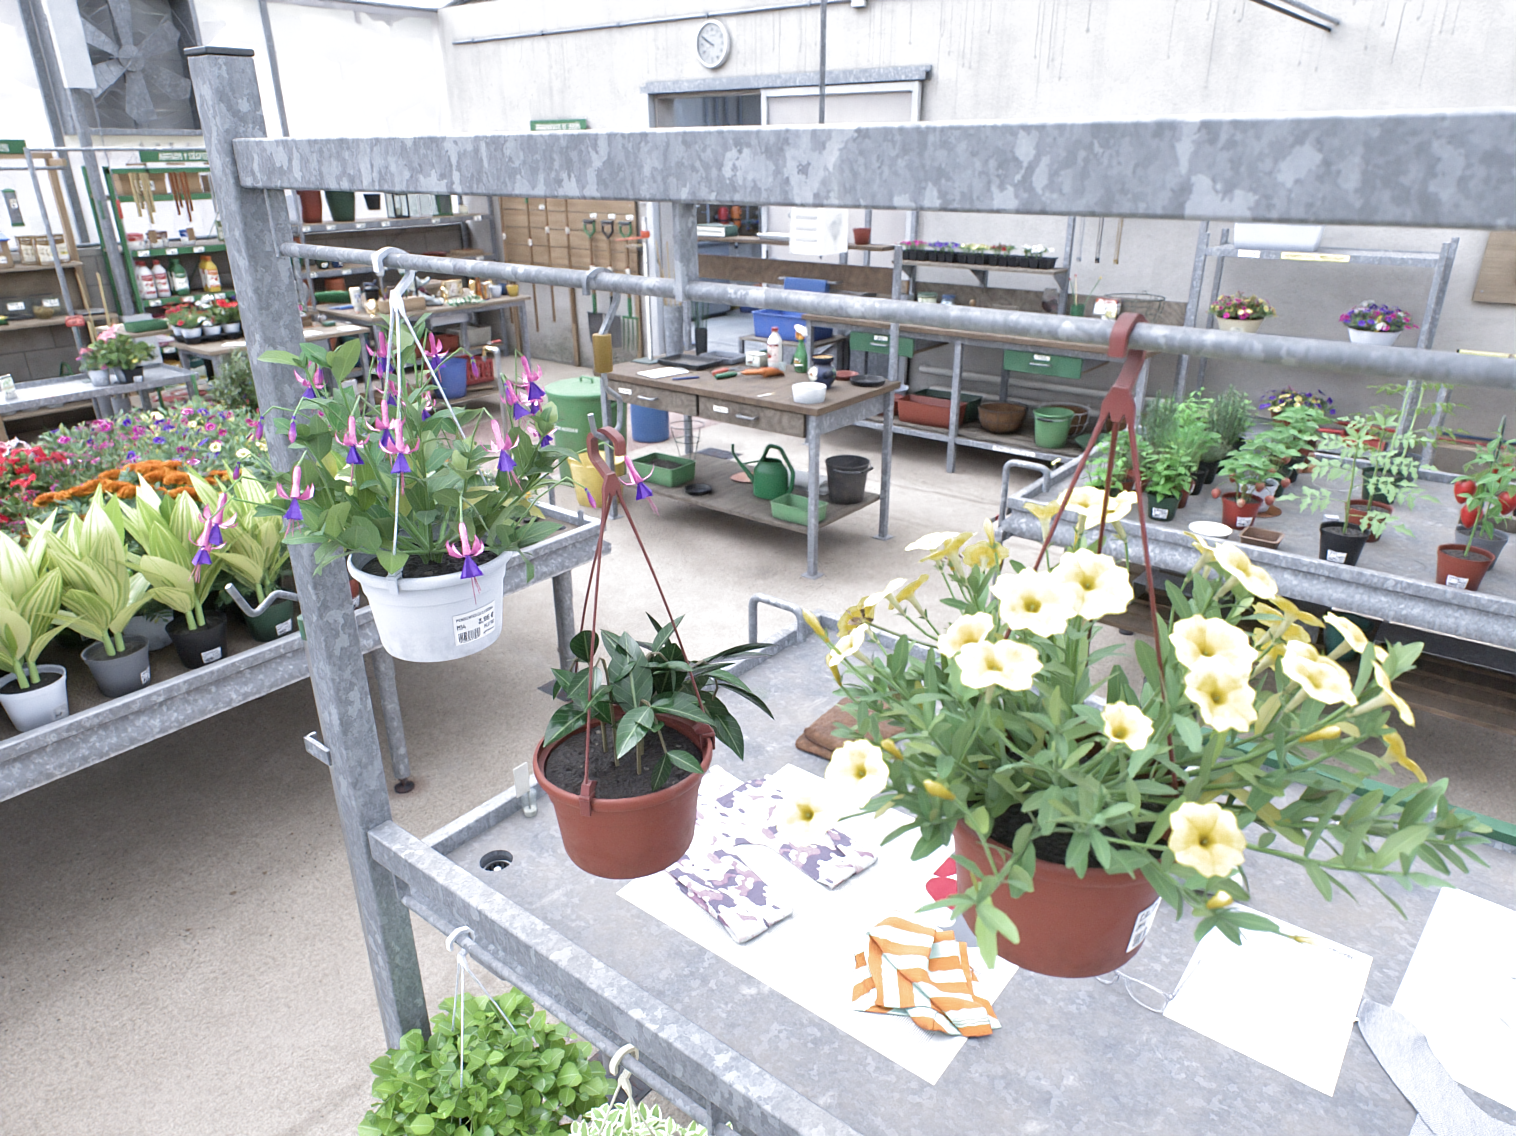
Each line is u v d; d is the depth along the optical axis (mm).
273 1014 2280
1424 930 1519
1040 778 555
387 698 2939
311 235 8345
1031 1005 1390
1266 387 5607
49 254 6761
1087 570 451
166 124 7535
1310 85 5047
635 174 587
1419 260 4585
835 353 7286
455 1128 1129
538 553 3202
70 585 2274
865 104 6537
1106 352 5208
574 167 615
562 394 5585
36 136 6813
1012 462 3436
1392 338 4855
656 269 8091
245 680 2533
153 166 7404
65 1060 2168
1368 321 4794
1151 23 5402
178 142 7495
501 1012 1165
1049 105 5862
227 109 849
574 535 3308
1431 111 351
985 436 5930
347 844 1199
